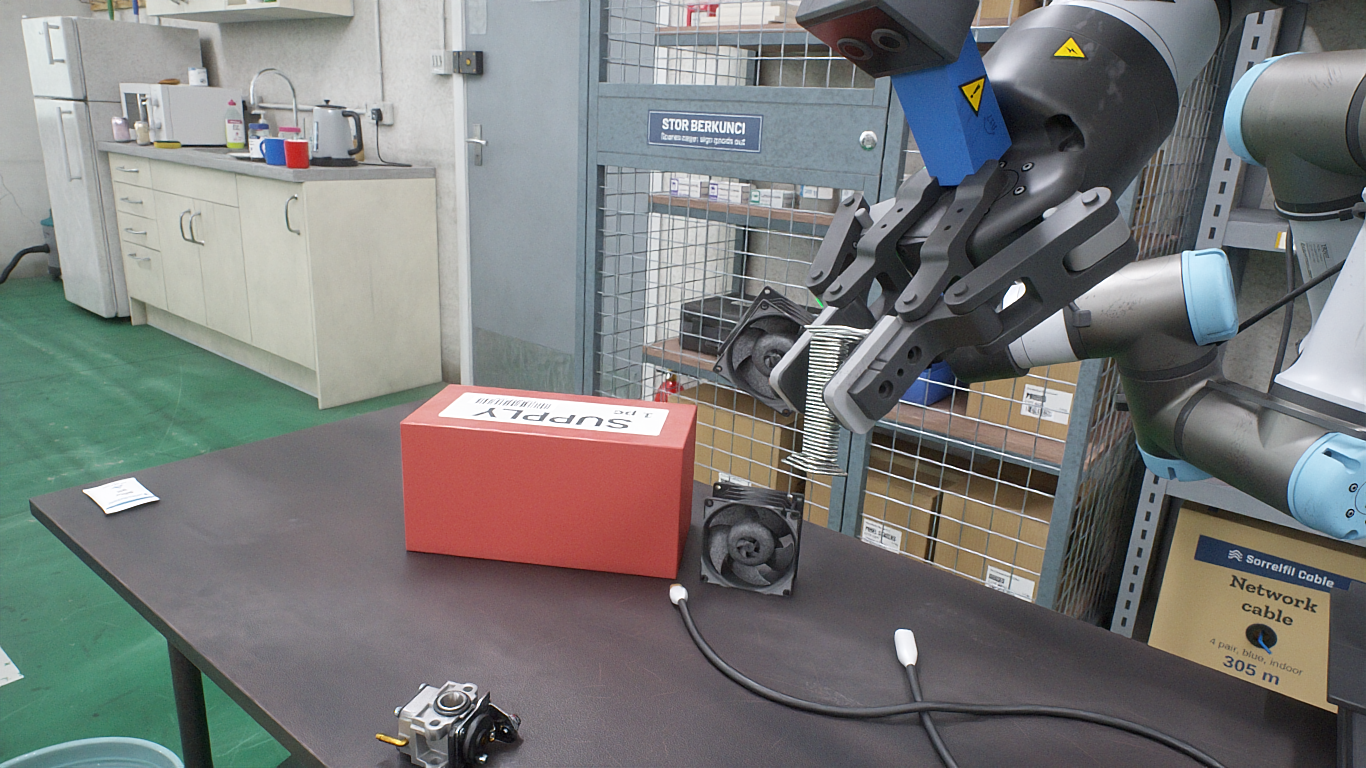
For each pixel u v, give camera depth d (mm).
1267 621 1644
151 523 802
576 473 734
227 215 3500
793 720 582
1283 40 1718
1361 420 490
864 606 725
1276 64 574
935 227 306
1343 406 492
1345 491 481
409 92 3502
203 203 3614
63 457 2784
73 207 4301
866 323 331
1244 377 1878
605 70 1955
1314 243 588
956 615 719
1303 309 1789
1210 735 589
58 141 4250
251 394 3461
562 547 755
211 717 1659
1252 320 586
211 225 3608
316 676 602
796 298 2550
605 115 1952
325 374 3310
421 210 3481
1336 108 518
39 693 1700
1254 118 575
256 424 3148
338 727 554
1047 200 292
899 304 296
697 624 687
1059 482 1477
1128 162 310
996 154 313
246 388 3529
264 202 3290
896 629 694
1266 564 1626
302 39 3912
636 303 2955
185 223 3762
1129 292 578
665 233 2812
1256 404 545
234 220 3471
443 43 3291
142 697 1704
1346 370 495
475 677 609
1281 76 561
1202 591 1706
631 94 1893
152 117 3944
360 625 663
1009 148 322
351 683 596
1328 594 1572
